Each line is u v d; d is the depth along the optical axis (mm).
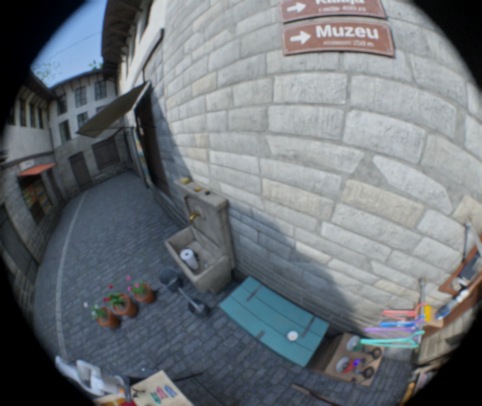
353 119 369
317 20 230
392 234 399
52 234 1976
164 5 475
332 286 722
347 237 557
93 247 2035
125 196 4149
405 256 367
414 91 172
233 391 585
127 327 985
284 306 1072
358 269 562
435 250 247
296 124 519
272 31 350
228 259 1380
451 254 174
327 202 570
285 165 640
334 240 611
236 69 553
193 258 1362
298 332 845
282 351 721
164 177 2362
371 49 191
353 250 557
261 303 1116
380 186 392
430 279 260
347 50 250
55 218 2483
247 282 1315
